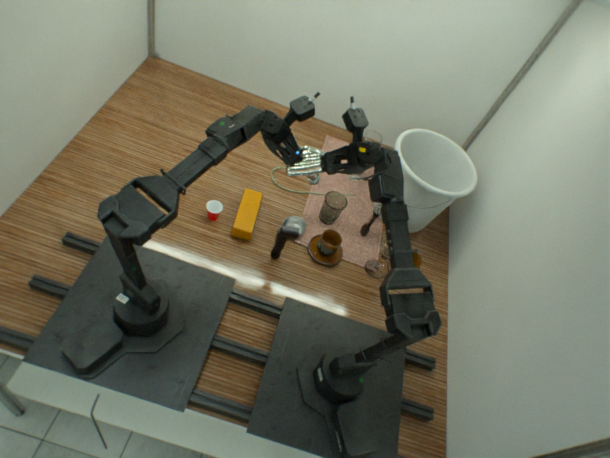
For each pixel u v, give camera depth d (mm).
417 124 1754
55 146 1338
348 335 1237
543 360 925
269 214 1462
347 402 1113
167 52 1757
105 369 1008
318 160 1096
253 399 1097
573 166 1058
